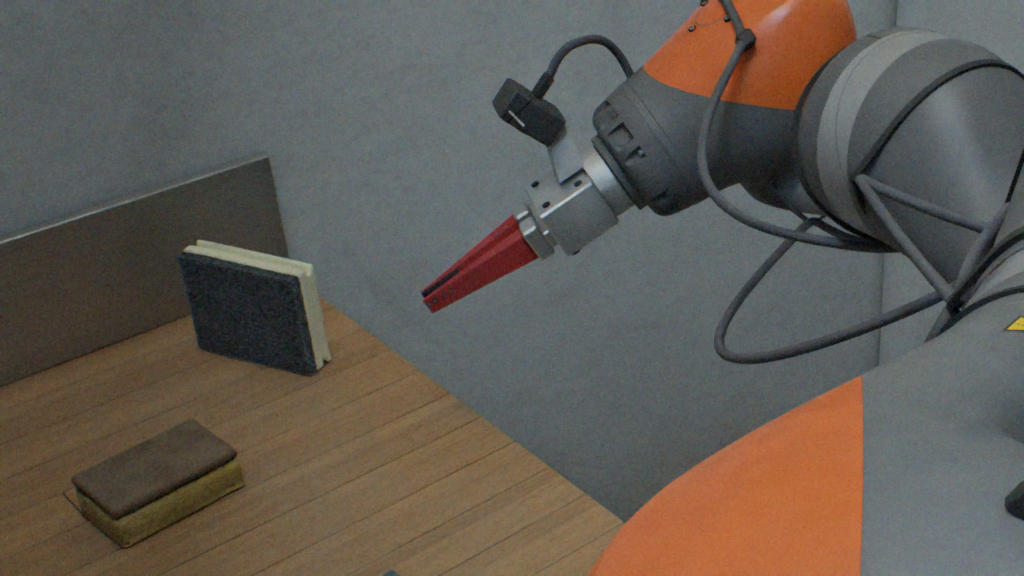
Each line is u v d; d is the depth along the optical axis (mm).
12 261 1123
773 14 1015
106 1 1113
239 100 1223
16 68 1084
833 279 1932
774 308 1864
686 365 1780
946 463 387
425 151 1379
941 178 838
